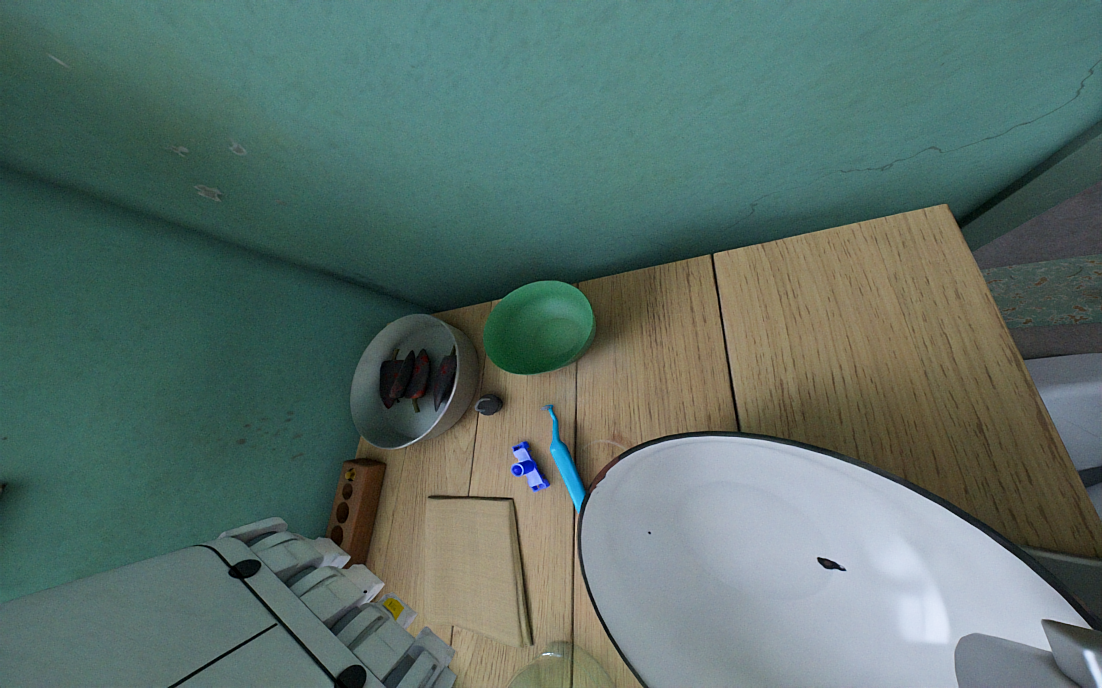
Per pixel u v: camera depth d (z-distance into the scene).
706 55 0.157
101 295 0.285
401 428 0.400
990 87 0.169
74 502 0.262
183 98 0.187
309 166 0.241
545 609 0.233
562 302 0.291
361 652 0.058
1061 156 0.208
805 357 0.192
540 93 0.178
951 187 0.247
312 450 0.422
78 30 0.153
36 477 0.248
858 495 0.145
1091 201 0.603
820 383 0.184
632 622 0.159
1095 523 0.124
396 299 0.568
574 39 0.151
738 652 0.153
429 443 0.364
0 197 0.247
